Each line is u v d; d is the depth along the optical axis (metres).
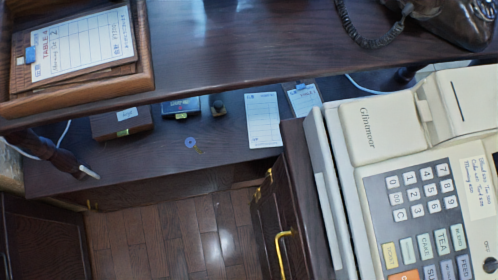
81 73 0.454
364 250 0.521
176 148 0.966
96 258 1.545
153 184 1.145
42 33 0.463
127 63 0.463
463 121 0.466
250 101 1.001
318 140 0.562
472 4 0.469
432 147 0.510
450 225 0.488
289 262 0.806
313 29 0.518
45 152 0.694
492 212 0.481
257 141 0.978
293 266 0.766
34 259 0.998
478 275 0.469
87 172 0.832
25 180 0.918
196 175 1.136
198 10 0.513
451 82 0.477
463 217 0.488
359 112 0.538
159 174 0.948
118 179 0.938
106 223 1.582
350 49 0.516
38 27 0.466
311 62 0.506
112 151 0.953
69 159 0.791
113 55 0.462
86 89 0.435
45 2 0.490
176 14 0.510
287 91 1.017
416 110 0.526
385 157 0.522
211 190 1.486
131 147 0.959
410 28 0.532
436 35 0.534
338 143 0.554
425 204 0.499
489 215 0.481
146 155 0.957
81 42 0.464
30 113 0.457
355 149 0.529
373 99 0.538
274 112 0.998
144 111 0.936
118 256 1.555
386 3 0.519
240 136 0.985
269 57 0.504
